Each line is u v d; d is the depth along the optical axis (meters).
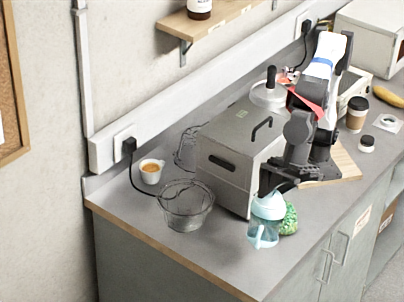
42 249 1.906
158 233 1.852
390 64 2.435
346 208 1.955
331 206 1.960
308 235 1.866
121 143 1.902
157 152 2.121
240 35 2.294
